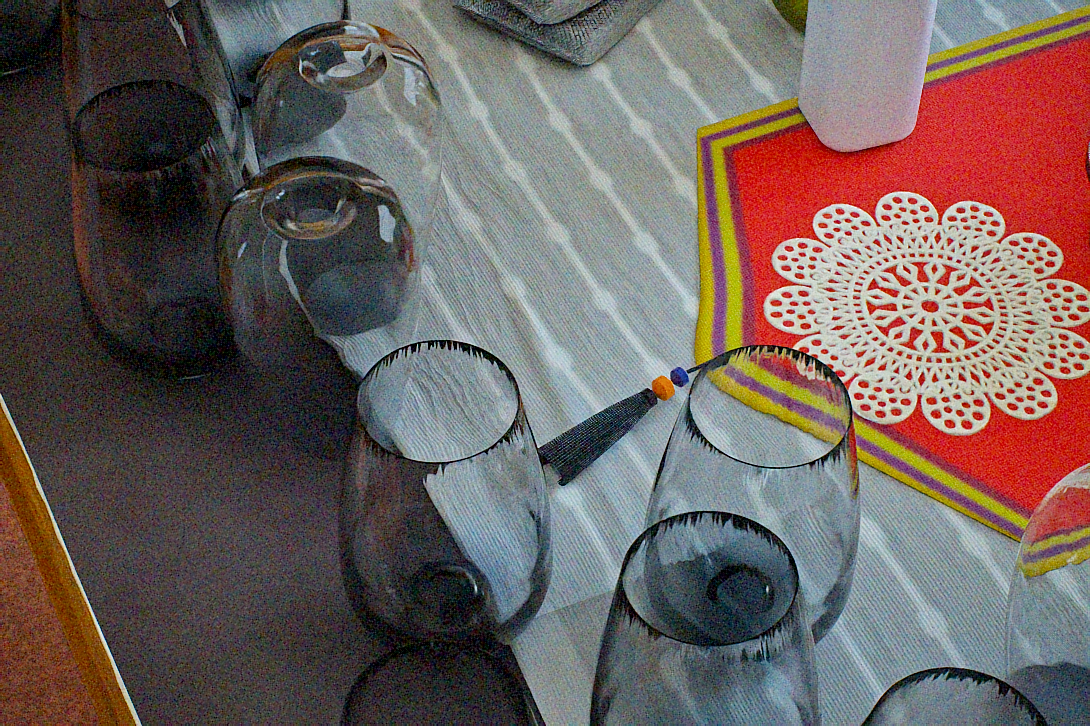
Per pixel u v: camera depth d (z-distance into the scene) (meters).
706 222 0.917
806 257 0.900
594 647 0.752
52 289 0.886
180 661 0.747
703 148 0.954
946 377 0.850
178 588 0.771
